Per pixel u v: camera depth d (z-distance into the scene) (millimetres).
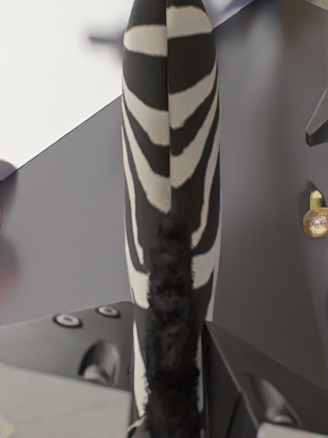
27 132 578
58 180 575
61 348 84
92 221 528
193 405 114
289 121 617
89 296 465
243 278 466
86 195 555
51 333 91
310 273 465
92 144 614
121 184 563
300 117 621
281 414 80
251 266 475
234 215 520
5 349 77
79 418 63
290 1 828
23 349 79
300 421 80
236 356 108
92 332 98
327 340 419
